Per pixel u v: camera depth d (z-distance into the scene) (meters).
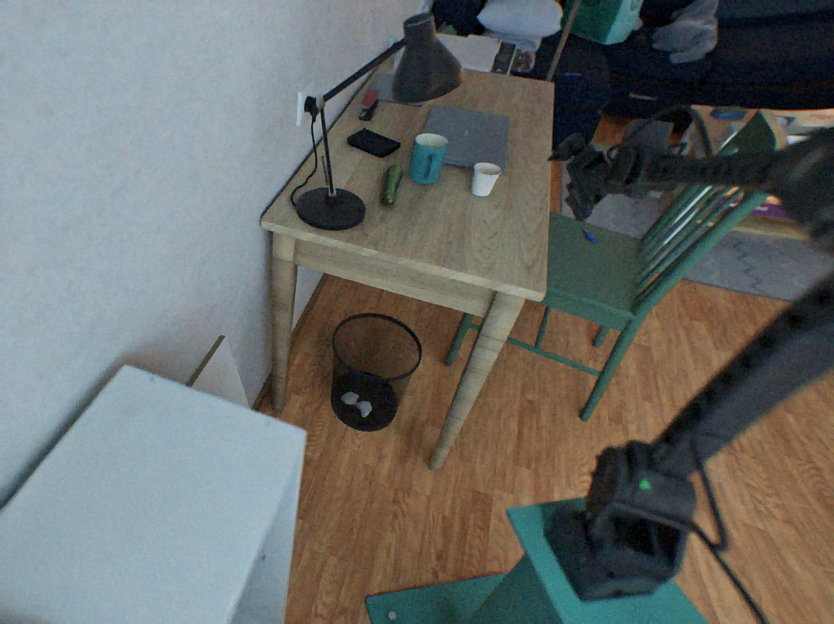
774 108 3.072
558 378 1.811
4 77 0.472
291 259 1.224
